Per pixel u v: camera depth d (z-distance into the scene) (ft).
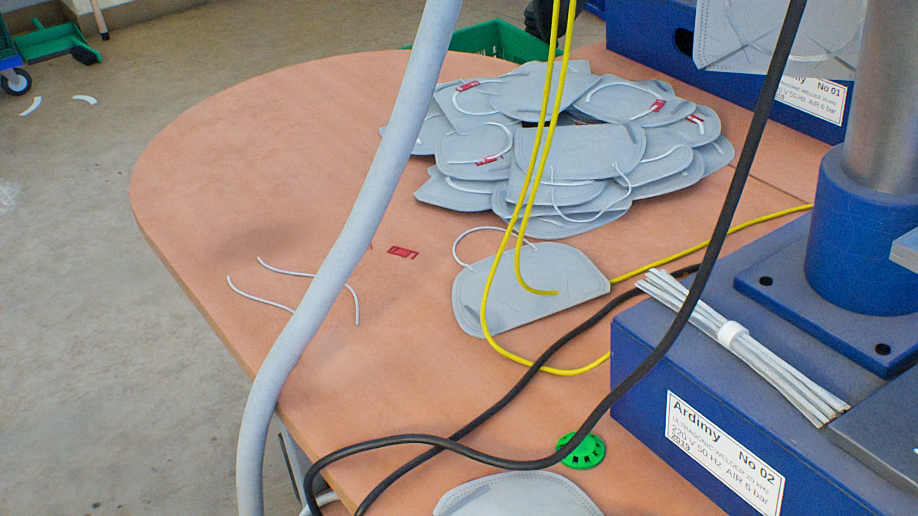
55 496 5.763
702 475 2.330
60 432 6.219
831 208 2.172
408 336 2.958
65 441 6.146
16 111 10.458
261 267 3.336
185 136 4.227
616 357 2.452
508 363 2.817
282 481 5.708
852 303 2.243
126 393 6.479
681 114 3.820
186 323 7.064
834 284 2.253
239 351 2.968
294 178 3.834
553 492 2.369
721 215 1.831
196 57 11.297
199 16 12.442
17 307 7.414
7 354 6.940
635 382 2.149
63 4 12.409
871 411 1.989
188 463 5.895
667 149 3.575
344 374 2.838
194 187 3.843
